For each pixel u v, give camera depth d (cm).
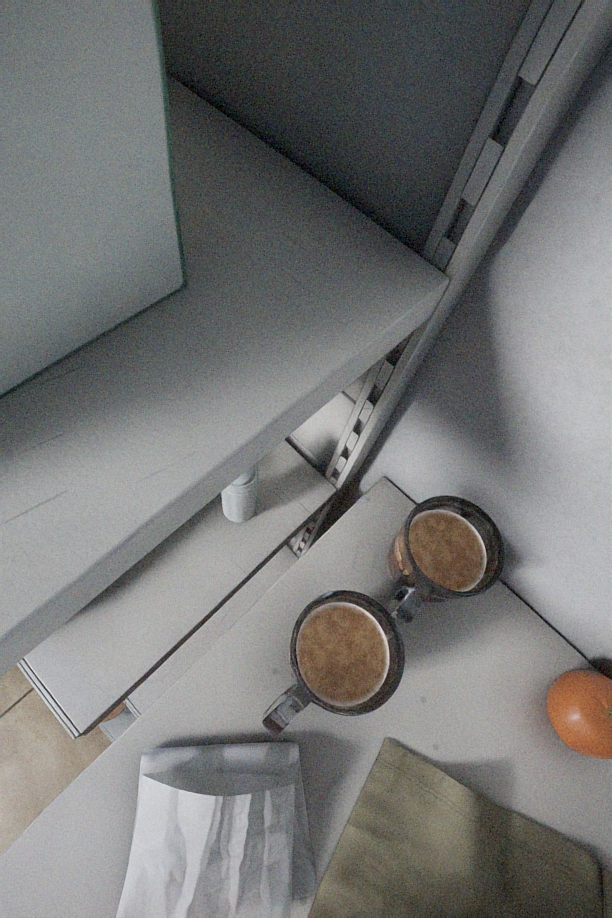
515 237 24.8
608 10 16.3
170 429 19.8
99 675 42.1
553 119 19.3
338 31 22.4
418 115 22.2
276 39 24.9
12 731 107.4
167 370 21.0
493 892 34.5
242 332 22.3
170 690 38.7
